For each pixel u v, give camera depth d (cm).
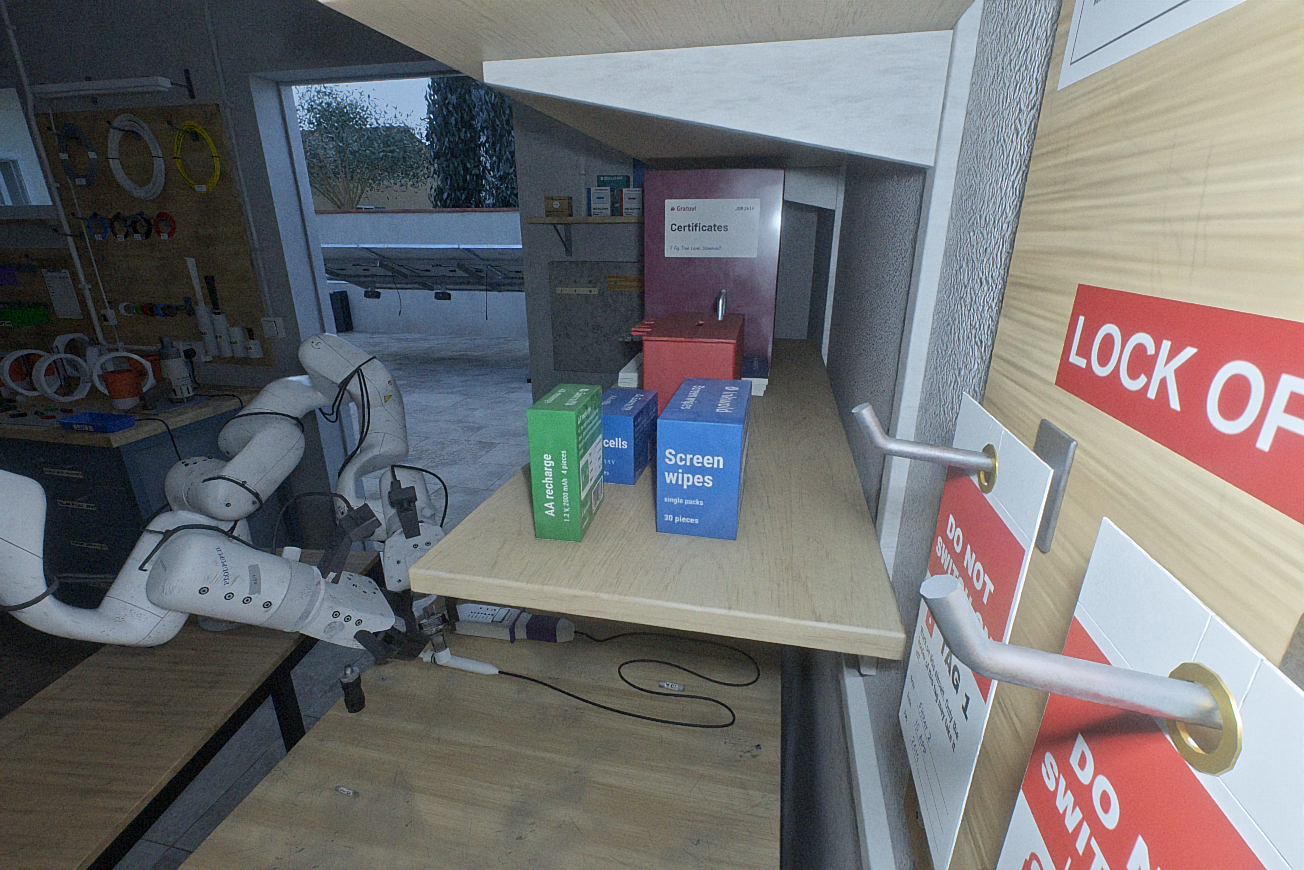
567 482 40.9
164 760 80.4
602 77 37.1
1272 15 10.6
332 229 894.4
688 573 38.5
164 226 232.3
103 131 224.4
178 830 155.7
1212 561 11.1
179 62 210.4
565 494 41.2
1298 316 9.6
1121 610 10.9
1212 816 8.4
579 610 37.1
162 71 213.0
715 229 90.7
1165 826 9.3
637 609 36.0
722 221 90.2
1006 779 19.2
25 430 192.3
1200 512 11.5
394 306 914.0
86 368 230.3
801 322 192.4
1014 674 8.9
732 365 58.1
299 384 114.2
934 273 35.9
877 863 36.4
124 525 201.6
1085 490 15.7
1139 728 10.1
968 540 19.1
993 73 29.0
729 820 68.3
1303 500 9.2
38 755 81.2
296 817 68.7
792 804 115.8
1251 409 10.4
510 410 522.8
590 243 199.2
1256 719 7.8
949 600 8.8
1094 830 11.1
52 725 86.1
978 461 17.7
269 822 68.2
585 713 83.5
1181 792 9.0
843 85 34.4
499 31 32.7
